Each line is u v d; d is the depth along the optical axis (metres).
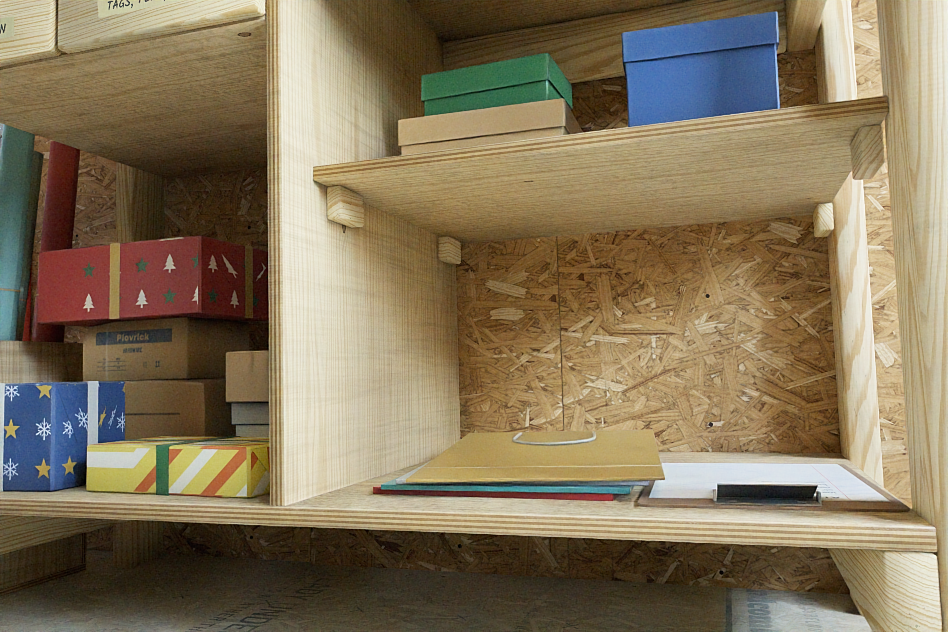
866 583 0.684
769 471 0.896
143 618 1.072
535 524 0.687
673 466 0.966
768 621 0.987
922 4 0.617
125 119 1.110
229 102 1.054
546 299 1.256
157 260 1.096
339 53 0.929
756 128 0.709
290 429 0.783
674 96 0.801
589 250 1.239
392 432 1.019
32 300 1.597
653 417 1.191
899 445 1.084
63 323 1.176
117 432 1.032
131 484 0.885
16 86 0.977
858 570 0.726
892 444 1.087
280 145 0.796
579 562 1.212
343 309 0.905
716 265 1.177
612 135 0.749
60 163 1.406
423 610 1.073
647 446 0.927
